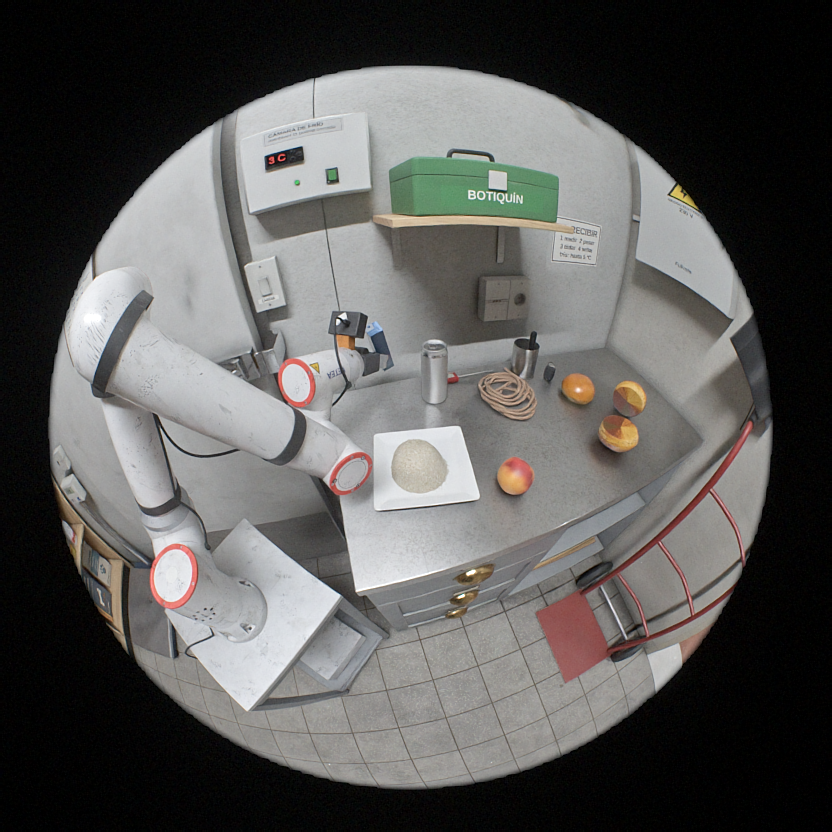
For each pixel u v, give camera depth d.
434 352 0.655
